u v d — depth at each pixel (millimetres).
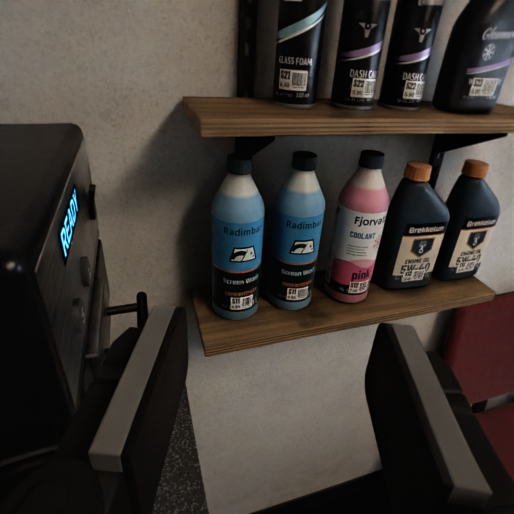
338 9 559
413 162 653
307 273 630
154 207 617
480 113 582
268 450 1067
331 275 686
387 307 689
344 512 1312
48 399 216
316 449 1149
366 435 1208
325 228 751
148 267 666
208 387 863
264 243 721
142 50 505
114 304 680
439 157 755
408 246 686
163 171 593
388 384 77
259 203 553
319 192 581
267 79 576
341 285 676
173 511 465
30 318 190
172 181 605
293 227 582
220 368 846
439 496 54
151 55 511
